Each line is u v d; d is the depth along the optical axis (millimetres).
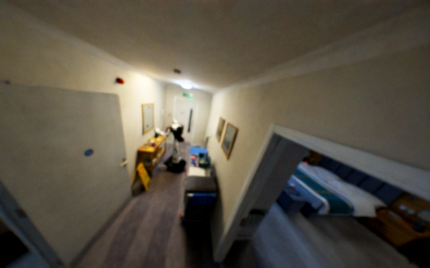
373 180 2405
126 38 676
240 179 1002
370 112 315
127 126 1753
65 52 832
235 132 1229
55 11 530
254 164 801
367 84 328
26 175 674
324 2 260
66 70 854
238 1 299
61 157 823
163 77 2076
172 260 1281
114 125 1228
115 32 625
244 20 360
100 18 514
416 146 244
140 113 2111
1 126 560
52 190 810
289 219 2088
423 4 227
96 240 1304
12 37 595
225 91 1984
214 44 544
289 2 276
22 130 626
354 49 354
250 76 948
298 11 294
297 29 354
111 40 756
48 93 695
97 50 1042
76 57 909
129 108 1737
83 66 973
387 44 296
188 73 1310
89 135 988
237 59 663
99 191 1209
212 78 1324
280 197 2358
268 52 520
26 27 636
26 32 639
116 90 1406
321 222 2159
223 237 1160
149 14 420
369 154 297
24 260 1089
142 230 1498
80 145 933
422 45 253
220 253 1258
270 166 765
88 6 444
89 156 1026
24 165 658
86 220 1126
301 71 542
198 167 1826
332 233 1981
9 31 583
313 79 486
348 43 356
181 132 2488
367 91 326
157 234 1487
